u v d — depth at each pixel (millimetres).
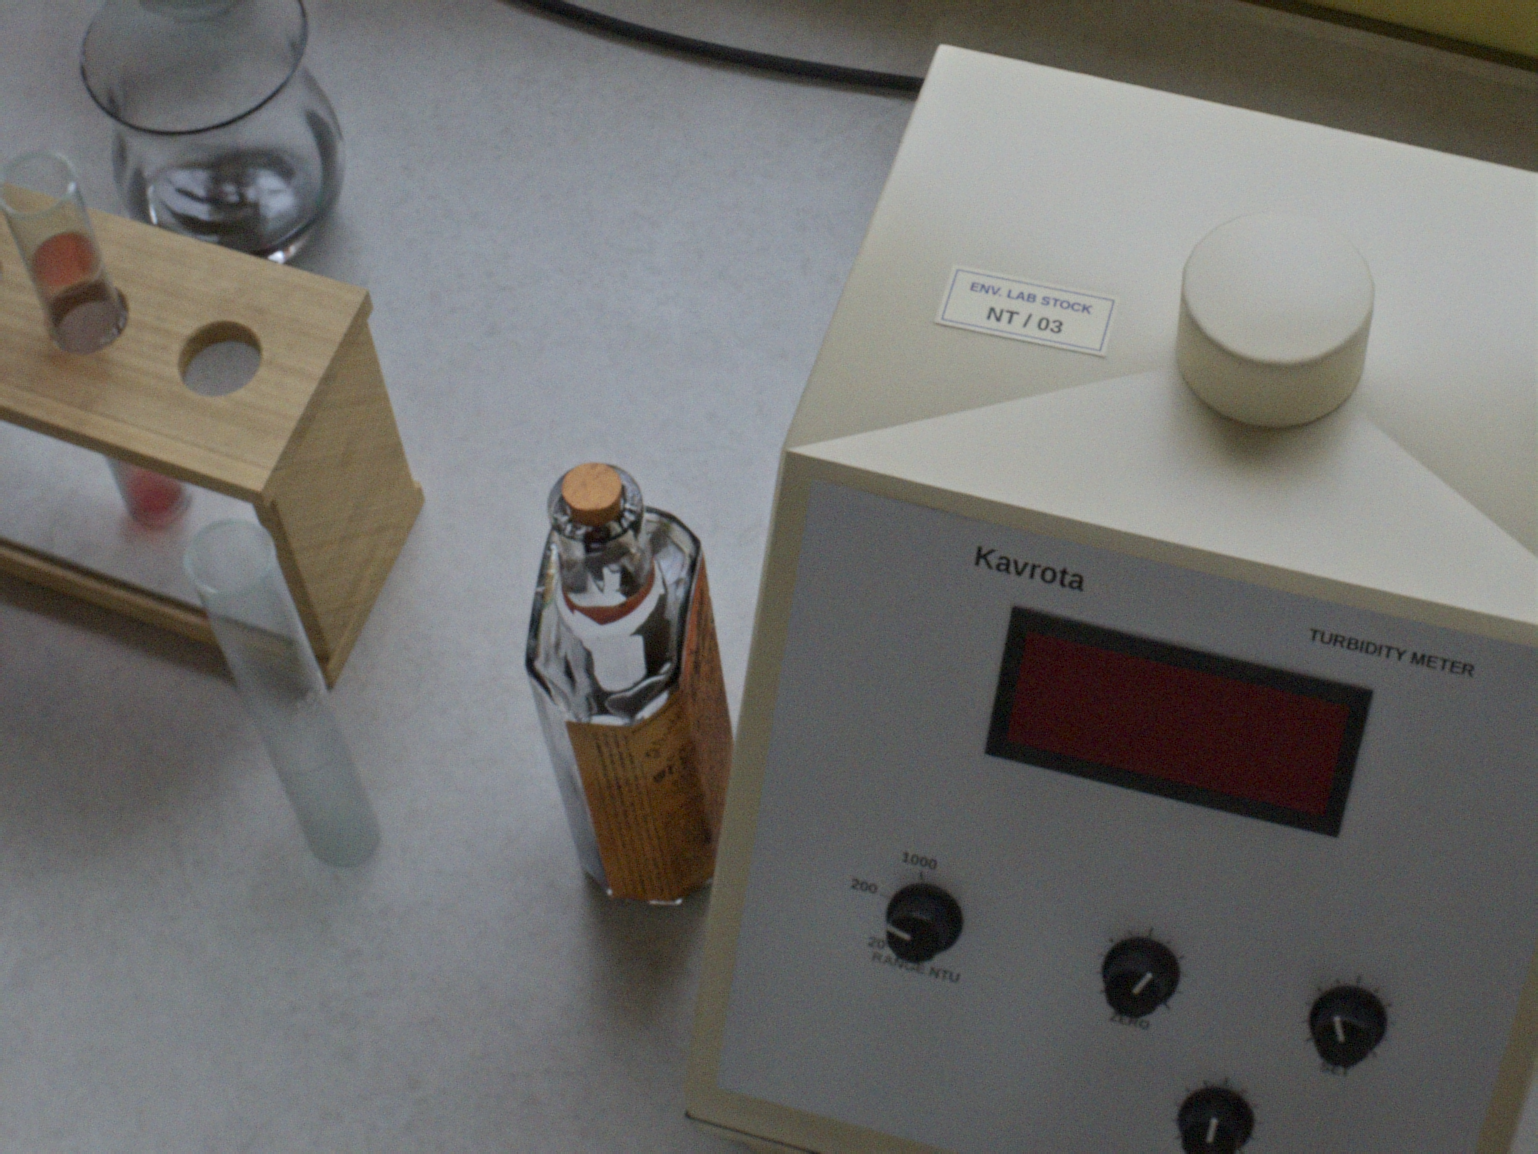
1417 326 796
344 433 928
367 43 1148
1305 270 770
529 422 1038
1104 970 776
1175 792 764
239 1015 891
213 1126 866
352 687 969
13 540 983
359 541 961
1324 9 1166
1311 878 763
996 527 761
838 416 776
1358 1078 771
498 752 955
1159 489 763
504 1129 871
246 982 899
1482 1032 762
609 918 918
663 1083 883
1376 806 755
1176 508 759
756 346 1060
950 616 769
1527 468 768
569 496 793
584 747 835
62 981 895
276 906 916
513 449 1031
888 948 791
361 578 970
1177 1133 785
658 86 1136
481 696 968
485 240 1088
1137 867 772
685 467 1027
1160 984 763
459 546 1005
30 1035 882
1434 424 776
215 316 913
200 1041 885
